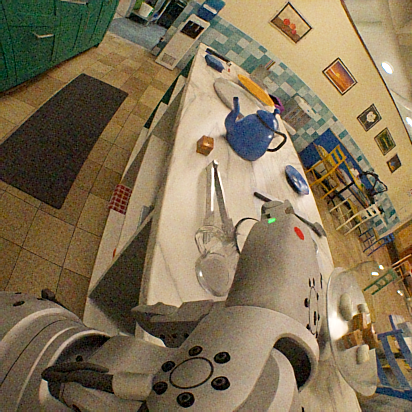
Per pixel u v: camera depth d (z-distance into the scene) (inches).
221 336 2.81
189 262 13.02
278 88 139.26
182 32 99.53
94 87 71.08
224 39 114.16
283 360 2.36
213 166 18.02
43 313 4.14
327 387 13.61
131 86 86.27
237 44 116.55
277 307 3.48
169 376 2.25
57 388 3.06
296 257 4.24
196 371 2.23
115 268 25.21
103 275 27.38
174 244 13.06
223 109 28.56
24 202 38.78
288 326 2.92
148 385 2.20
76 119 58.80
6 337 3.32
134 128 73.36
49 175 45.59
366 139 161.74
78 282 39.49
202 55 40.93
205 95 27.78
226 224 15.82
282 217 5.57
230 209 17.94
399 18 93.36
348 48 106.42
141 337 9.32
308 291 3.99
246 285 4.13
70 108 59.16
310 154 168.10
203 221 15.40
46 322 3.85
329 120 154.03
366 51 105.76
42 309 4.22
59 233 41.78
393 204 208.08
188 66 54.73
